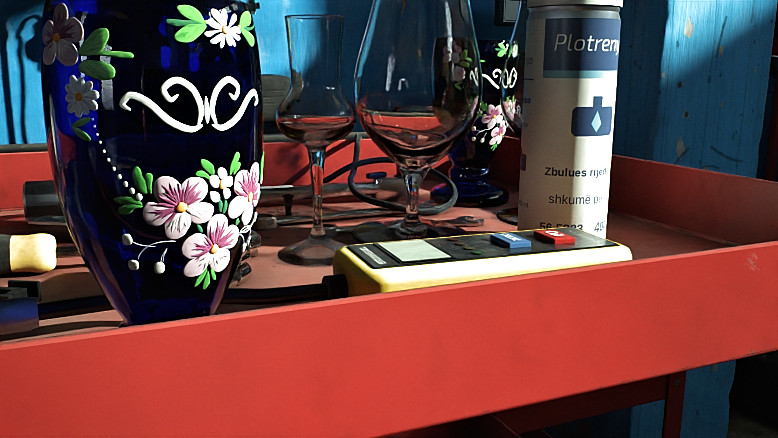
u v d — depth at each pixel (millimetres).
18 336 349
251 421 240
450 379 269
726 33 1427
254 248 425
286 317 237
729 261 318
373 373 255
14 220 549
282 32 3505
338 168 757
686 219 570
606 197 514
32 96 3123
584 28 475
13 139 3126
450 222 585
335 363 248
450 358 267
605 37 480
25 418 210
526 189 517
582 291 287
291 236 552
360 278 350
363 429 258
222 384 233
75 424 217
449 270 356
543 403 1044
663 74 1386
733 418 1926
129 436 224
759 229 510
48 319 372
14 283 398
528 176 514
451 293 262
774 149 4278
